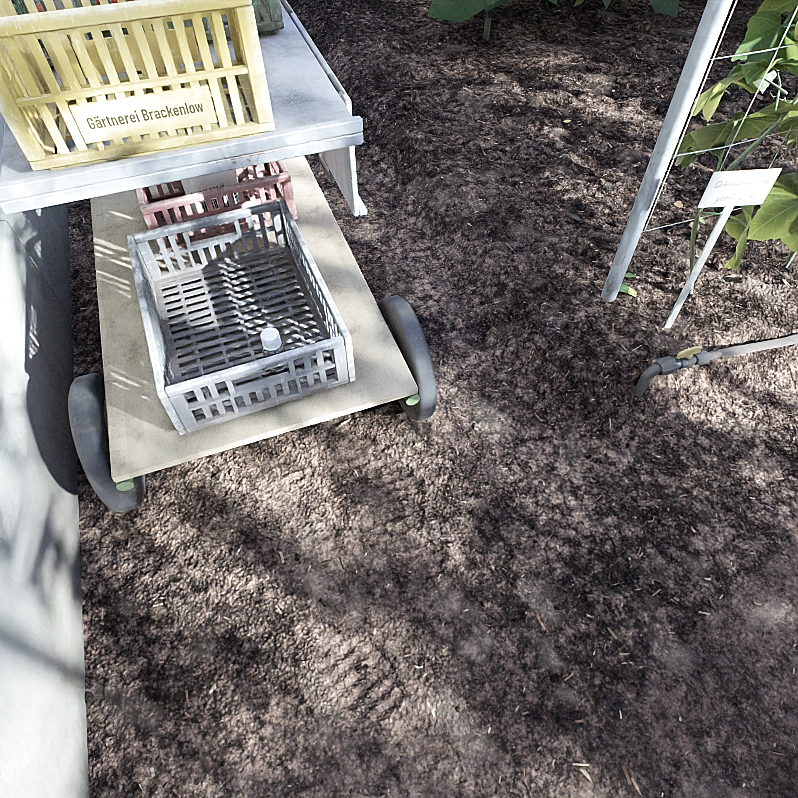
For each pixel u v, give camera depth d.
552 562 1.054
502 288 1.407
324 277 1.172
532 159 1.708
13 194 0.688
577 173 1.677
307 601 1.018
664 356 1.249
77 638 0.961
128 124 0.710
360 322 1.096
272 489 1.150
